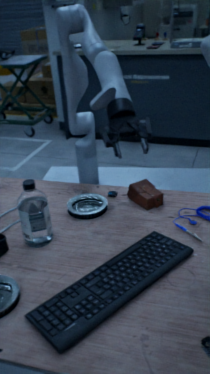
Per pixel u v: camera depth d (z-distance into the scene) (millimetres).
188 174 1716
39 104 4820
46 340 801
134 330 807
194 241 1057
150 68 3382
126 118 1003
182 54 3226
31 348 786
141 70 3420
